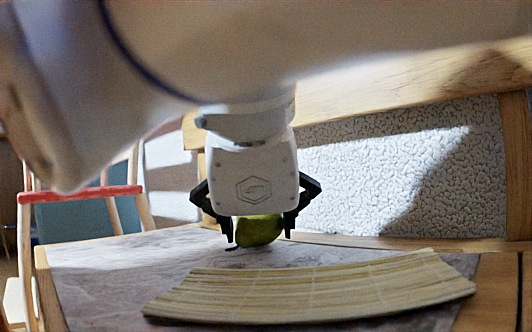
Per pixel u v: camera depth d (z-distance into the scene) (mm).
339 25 62
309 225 508
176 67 87
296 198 343
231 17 66
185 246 449
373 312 170
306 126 459
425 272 212
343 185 458
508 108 253
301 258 345
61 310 198
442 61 292
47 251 392
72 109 87
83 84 88
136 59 88
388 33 61
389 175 402
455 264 235
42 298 215
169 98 108
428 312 165
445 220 342
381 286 207
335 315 174
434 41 62
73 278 278
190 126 672
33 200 485
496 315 133
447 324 142
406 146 382
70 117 87
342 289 217
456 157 331
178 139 818
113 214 902
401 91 334
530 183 236
